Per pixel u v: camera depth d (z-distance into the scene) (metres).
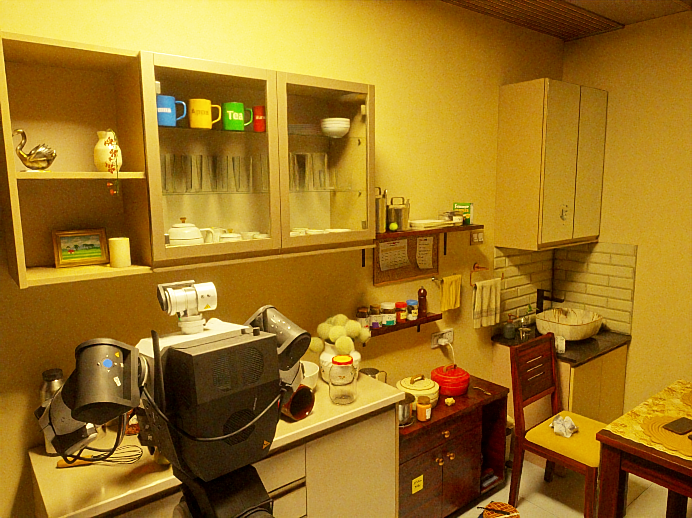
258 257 1.811
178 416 1.067
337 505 1.985
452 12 2.744
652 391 3.227
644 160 3.131
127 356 1.085
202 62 1.611
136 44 1.774
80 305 1.751
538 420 3.096
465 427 2.590
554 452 2.493
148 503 1.511
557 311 3.452
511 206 3.074
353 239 2.077
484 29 2.923
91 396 0.970
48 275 1.468
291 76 1.817
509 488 2.905
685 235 2.996
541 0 2.676
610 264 3.352
